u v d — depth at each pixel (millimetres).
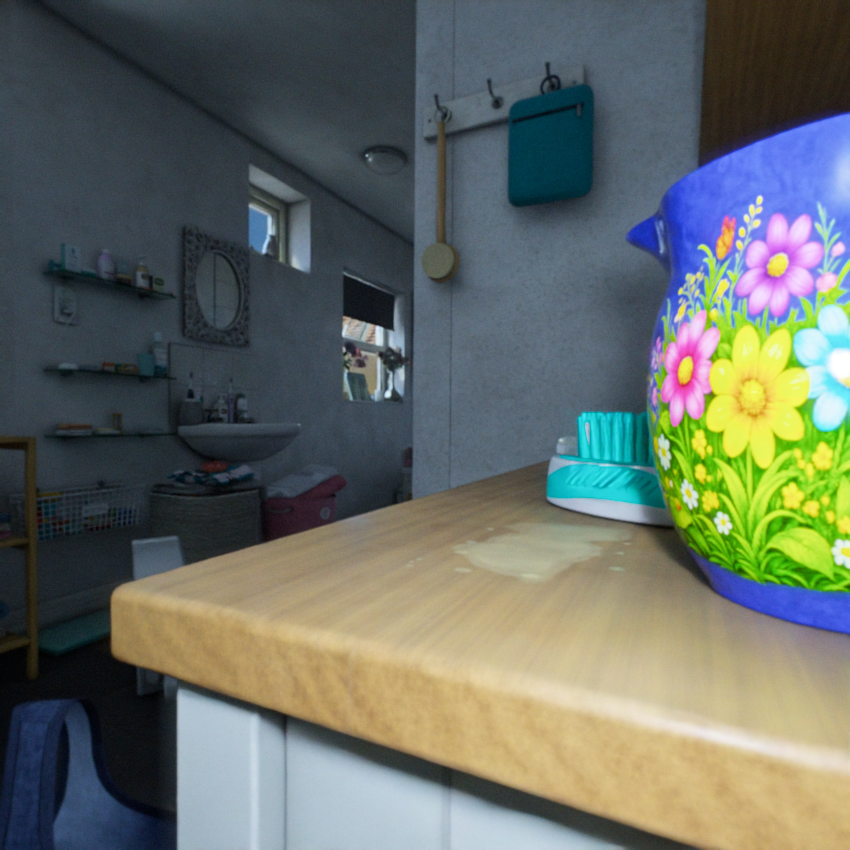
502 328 1151
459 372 1198
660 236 184
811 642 126
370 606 148
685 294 149
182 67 2406
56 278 2114
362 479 4155
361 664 122
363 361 4198
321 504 2852
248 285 2991
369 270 4188
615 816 99
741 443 130
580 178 1006
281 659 133
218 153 2828
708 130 662
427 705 115
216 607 146
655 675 109
